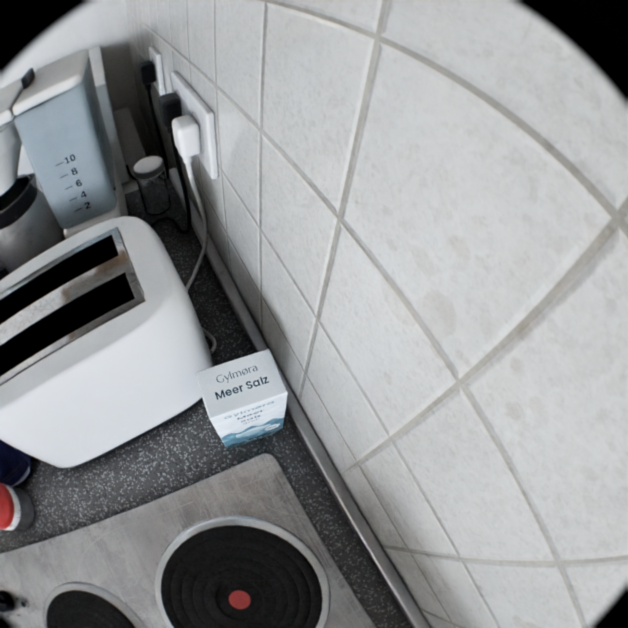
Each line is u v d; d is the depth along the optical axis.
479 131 0.084
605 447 0.080
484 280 0.111
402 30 0.082
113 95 0.849
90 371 0.261
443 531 0.208
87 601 0.289
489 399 0.130
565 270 0.079
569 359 0.087
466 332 0.130
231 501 0.385
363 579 0.356
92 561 0.325
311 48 0.127
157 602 0.311
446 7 0.063
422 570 0.271
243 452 0.417
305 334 0.310
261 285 0.377
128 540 0.347
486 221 0.099
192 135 0.317
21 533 0.324
